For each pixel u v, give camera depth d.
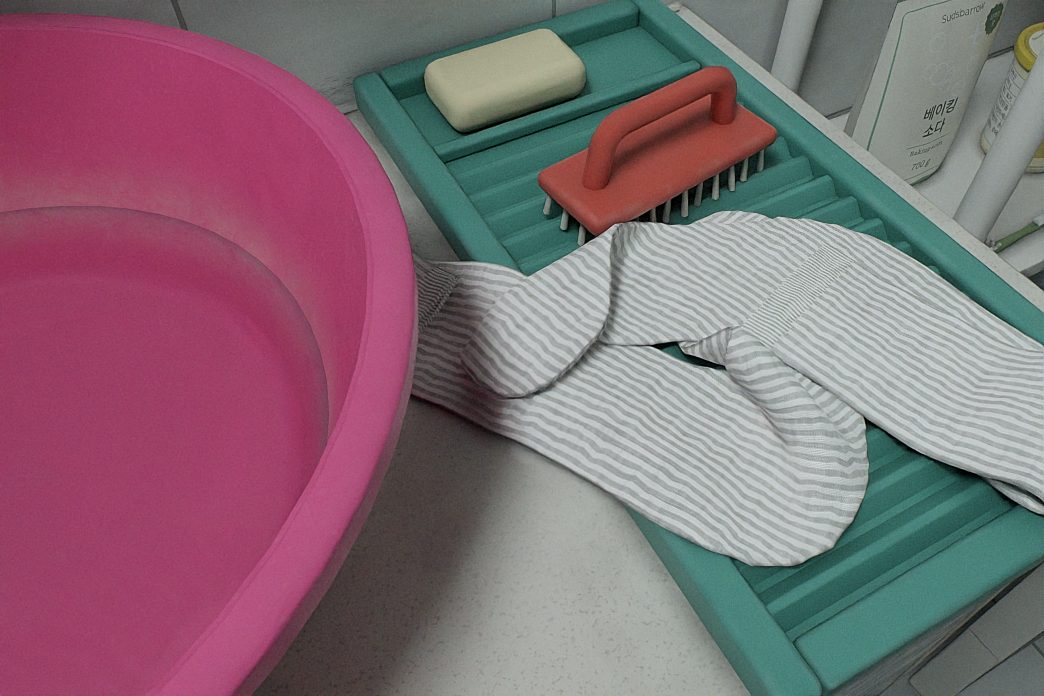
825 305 0.408
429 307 0.438
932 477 0.369
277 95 0.344
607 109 0.547
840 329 0.399
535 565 0.360
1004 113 0.772
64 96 0.395
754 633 0.314
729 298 0.418
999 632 0.710
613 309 0.418
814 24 0.697
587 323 0.389
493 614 0.347
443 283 0.441
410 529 0.371
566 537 0.368
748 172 0.505
